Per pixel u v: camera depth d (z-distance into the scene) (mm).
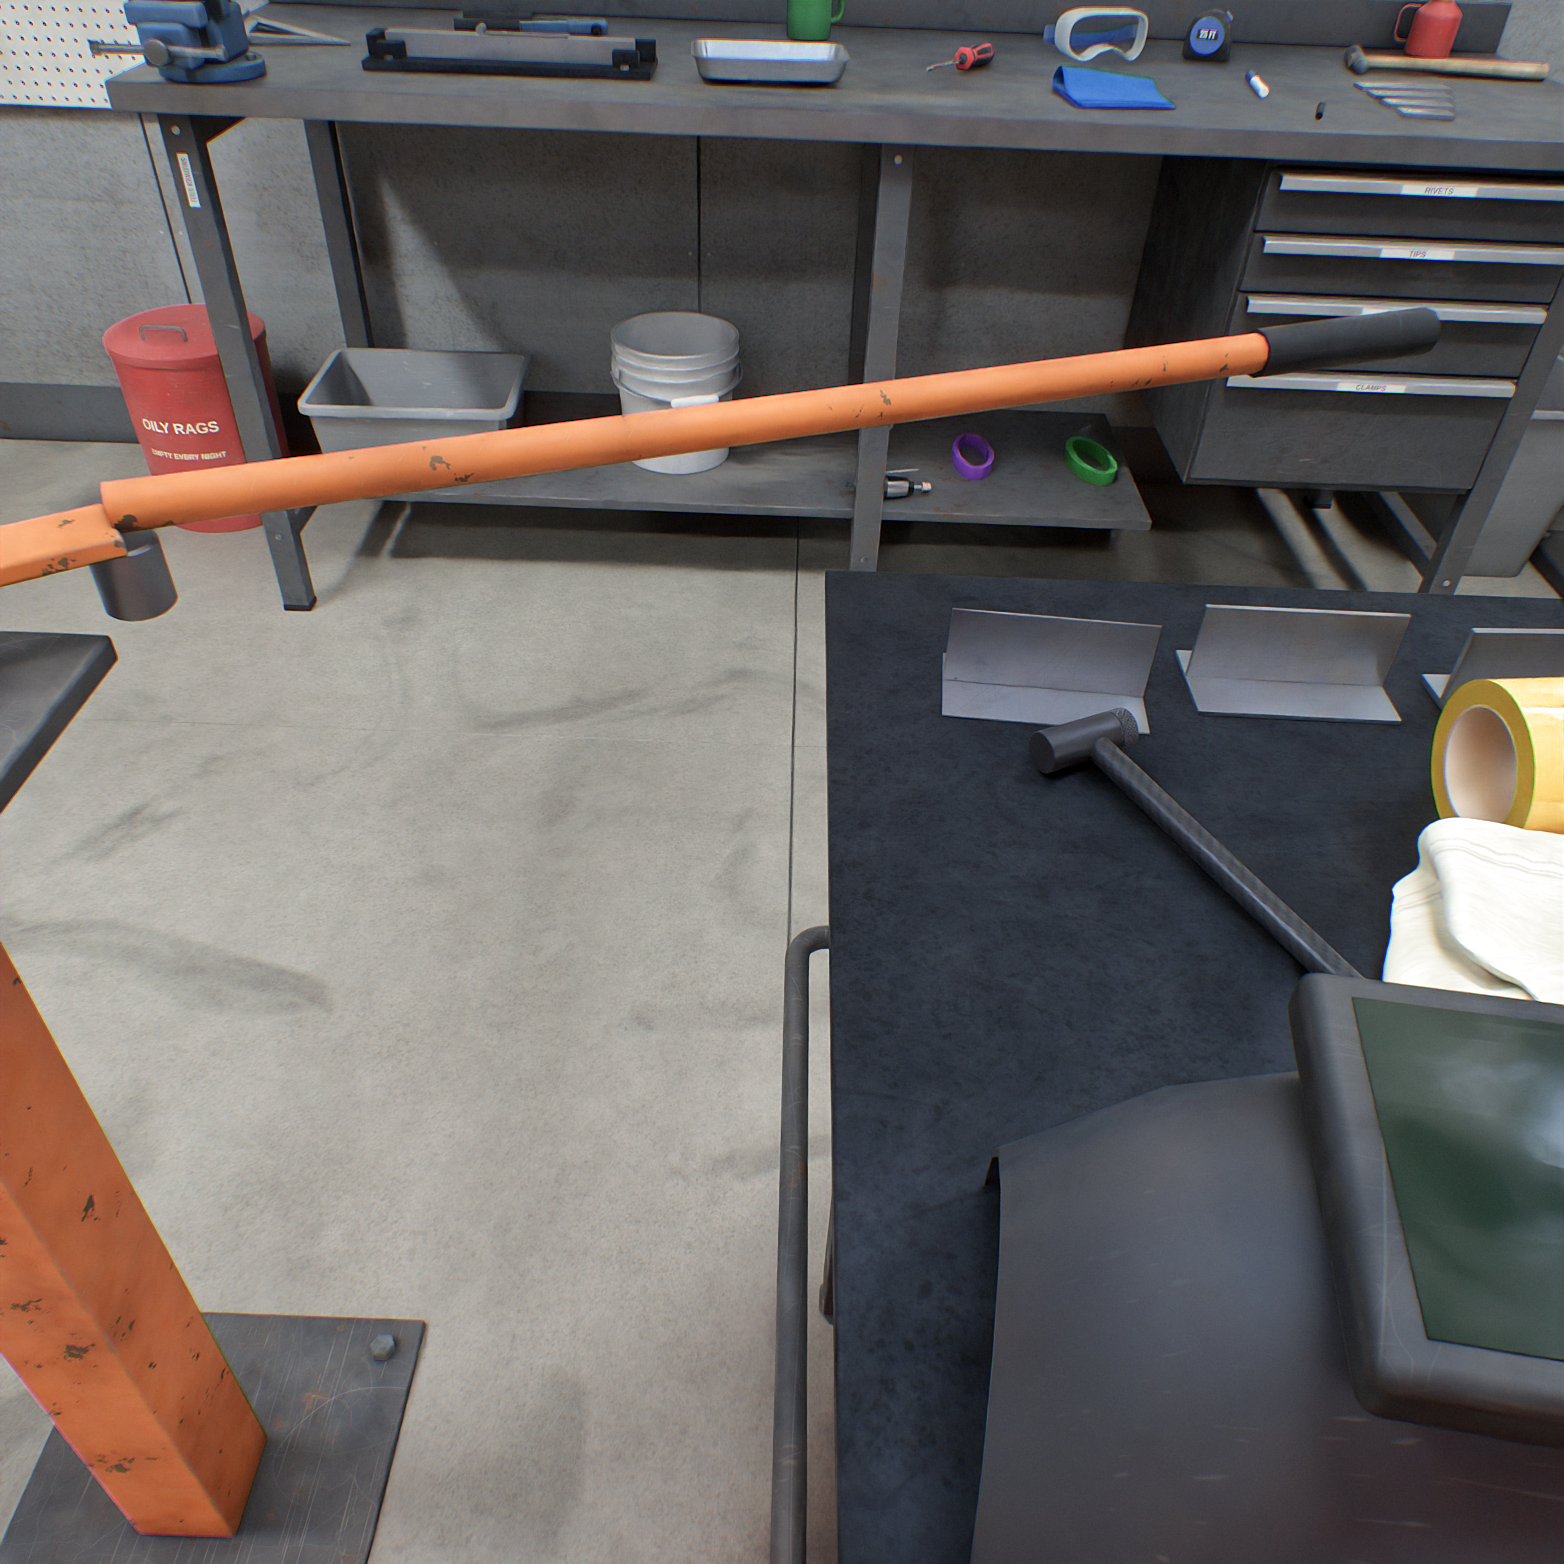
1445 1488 296
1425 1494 296
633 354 2316
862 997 564
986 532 2733
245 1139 1504
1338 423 2102
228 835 1913
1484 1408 270
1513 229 1899
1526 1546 292
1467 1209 302
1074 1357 343
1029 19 2316
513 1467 1230
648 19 2320
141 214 2596
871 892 615
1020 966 581
